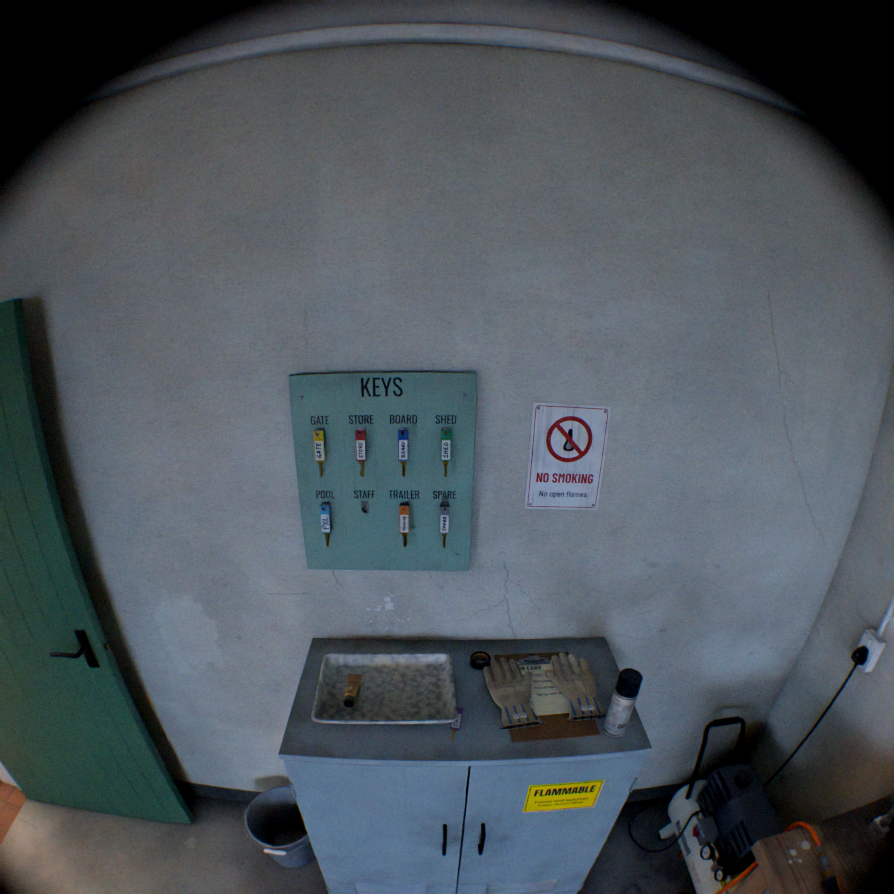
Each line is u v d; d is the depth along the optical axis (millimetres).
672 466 1233
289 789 1736
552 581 1389
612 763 1101
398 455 1155
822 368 1092
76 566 1202
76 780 1605
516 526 1310
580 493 1264
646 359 1108
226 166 889
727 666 1566
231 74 779
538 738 1127
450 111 851
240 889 1531
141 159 856
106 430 1168
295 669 1535
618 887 1561
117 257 965
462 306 1060
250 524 1302
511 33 727
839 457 1210
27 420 981
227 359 1102
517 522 1305
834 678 1350
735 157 860
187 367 1105
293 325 1072
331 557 1310
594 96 821
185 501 1268
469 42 757
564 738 1126
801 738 1480
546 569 1371
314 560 1314
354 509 1248
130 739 1496
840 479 1242
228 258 992
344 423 1148
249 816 1616
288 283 1027
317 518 1258
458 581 1385
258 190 923
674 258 993
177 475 1234
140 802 1676
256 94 811
